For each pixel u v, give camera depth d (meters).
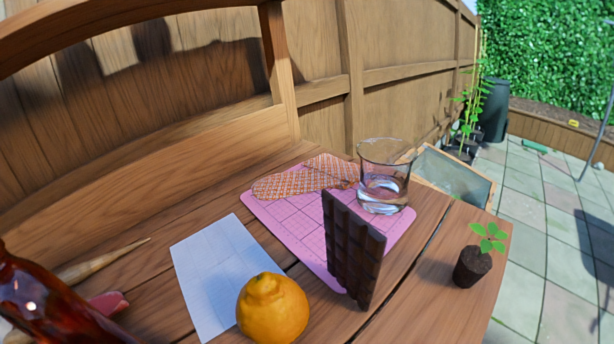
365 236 0.137
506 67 2.385
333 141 0.854
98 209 0.292
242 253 0.274
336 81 0.701
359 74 0.752
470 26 1.983
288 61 0.471
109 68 0.316
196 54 0.430
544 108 1.934
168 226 0.340
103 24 0.208
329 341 0.165
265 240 0.292
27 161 0.238
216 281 0.237
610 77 0.930
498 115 1.935
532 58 1.952
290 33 0.564
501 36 2.225
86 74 0.286
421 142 1.529
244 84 0.539
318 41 0.636
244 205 0.369
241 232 0.309
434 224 0.264
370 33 0.779
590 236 0.686
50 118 0.258
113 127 0.362
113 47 0.304
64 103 0.271
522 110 2.008
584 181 1.109
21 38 0.099
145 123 0.410
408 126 1.316
